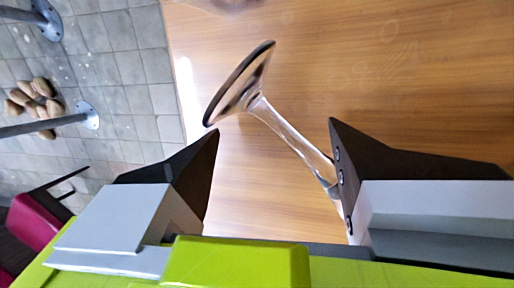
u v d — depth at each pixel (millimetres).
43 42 1299
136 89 1246
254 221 184
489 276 51
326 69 119
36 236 1391
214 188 182
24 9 1239
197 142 117
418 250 53
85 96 1388
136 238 65
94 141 1550
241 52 128
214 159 125
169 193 80
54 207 1380
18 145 1840
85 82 1338
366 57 111
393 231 58
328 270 55
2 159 2003
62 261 68
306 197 158
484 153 114
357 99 120
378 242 57
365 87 117
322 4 107
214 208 192
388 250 55
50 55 1327
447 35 99
